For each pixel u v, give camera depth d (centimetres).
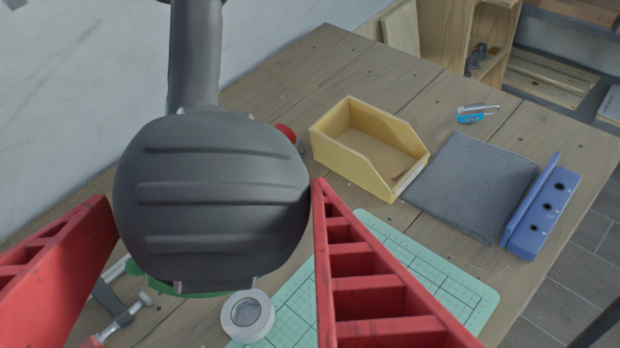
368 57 91.8
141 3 72.6
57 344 10.0
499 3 115.7
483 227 59.7
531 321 126.5
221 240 10.7
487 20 160.6
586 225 144.6
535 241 55.8
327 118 70.9
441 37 134.8
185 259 10.7
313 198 11.6
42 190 76.1
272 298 57.9
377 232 62.4
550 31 181.7
